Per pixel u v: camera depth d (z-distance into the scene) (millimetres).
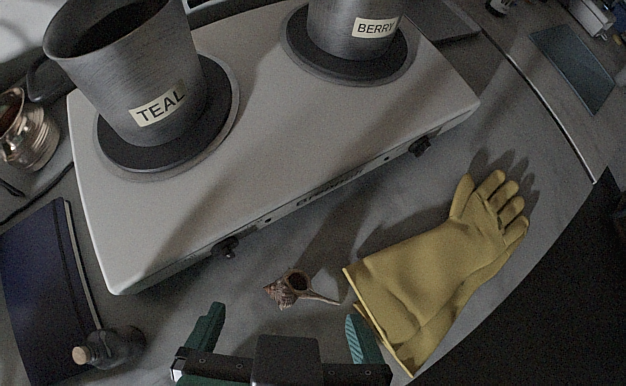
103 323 265
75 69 145
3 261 245
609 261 1388
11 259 248
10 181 294
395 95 320
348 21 264
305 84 311
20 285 242
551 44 532
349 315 231
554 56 514
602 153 442
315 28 298
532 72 476
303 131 292
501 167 384
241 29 331
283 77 311
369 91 318
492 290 325
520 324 1203
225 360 140
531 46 512
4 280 238
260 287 301
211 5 379
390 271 304
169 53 183
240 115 290
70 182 308
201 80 254
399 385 281
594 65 559
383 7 243
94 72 151
